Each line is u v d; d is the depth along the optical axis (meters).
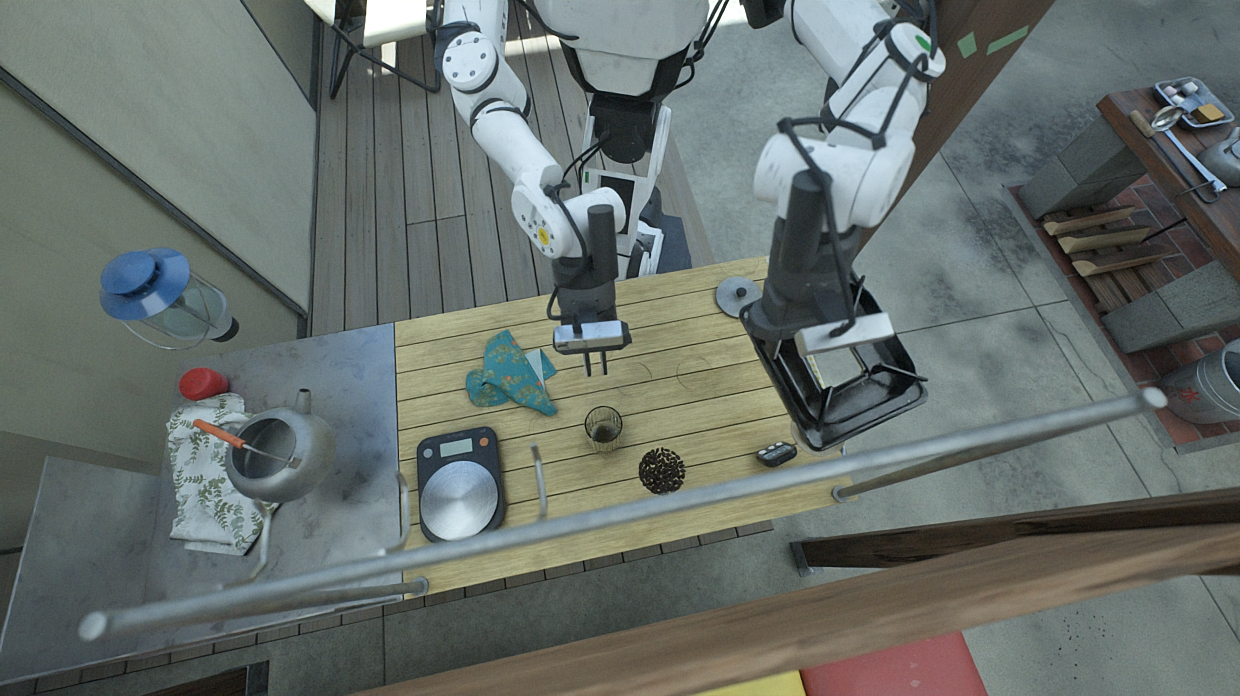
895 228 2.033
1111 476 1.636
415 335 1.029
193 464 0.926
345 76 2.398
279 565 0.858
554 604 1.502
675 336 1.023
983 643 1.452
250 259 1.579
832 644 0.354
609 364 1.000
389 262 1.977
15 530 1.366
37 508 0.709
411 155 2.197
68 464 0.761
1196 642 1.448
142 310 0.670
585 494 0.901
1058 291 1.911
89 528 0.774
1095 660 1.433
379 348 1.018
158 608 0.325
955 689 0.933
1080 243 1.879
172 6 1.441
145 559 0.856
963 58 0.645
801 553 1.477
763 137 2.234
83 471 0.781
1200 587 1.505
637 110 0.970
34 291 0.938
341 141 2.233
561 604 1.501
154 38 1.346
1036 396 1.746
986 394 1.751
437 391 0.981
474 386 0.954
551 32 0.786
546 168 0.664
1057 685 1.410
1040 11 0.603
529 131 0.690
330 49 2.475
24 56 0.985
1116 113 1.655
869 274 1.948
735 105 2.314
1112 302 1.827
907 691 0.932
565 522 0.344
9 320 0.887
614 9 0.730
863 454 0.362
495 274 1.951
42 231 0.973
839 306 0.517
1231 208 1.479
